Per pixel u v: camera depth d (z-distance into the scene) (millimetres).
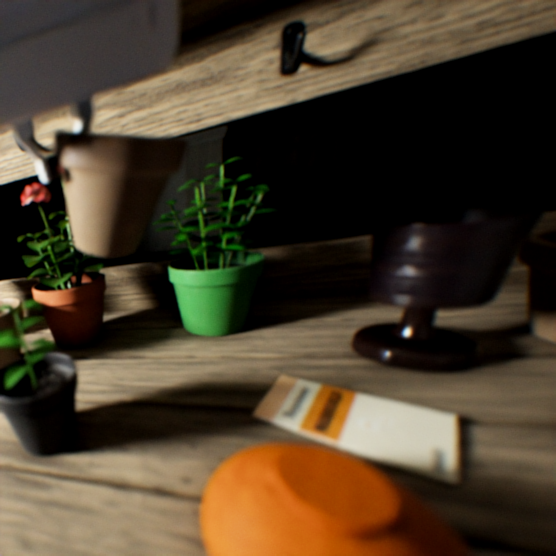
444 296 255
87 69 201
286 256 481
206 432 263
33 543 201
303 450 167
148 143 204
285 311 459
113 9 187
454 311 368
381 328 325
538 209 223
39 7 179
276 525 144
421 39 348
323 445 228
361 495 139
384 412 241
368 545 126
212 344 406
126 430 284
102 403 331
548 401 227
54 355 302
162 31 199
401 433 221
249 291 392
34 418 245
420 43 349
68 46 191
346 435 228
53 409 245
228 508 166
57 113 505
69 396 250
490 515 166
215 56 411
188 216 403
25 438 263
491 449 201
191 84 432
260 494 157
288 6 371
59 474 254
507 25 325
